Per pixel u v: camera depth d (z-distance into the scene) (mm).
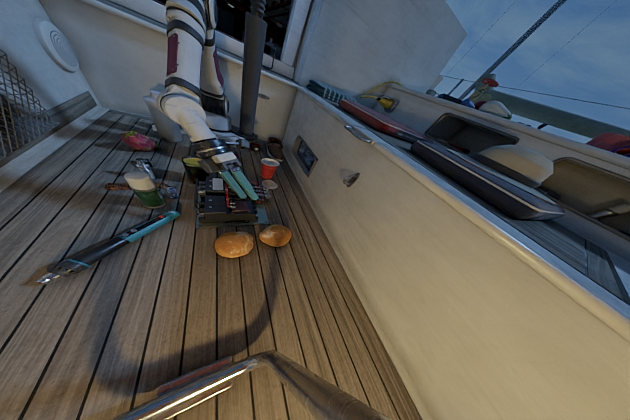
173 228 451
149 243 402
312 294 453
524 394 241
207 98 529
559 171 776
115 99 739
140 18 580
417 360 378
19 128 404
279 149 969
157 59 671
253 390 290
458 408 312
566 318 209
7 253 305
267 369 315
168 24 268
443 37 968
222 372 269
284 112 1003
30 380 225
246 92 538
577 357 204
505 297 255
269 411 279
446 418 330
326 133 674
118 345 273
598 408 193
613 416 186
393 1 778
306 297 441
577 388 204
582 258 300
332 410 104
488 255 270
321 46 846
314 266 522
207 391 252
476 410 289
